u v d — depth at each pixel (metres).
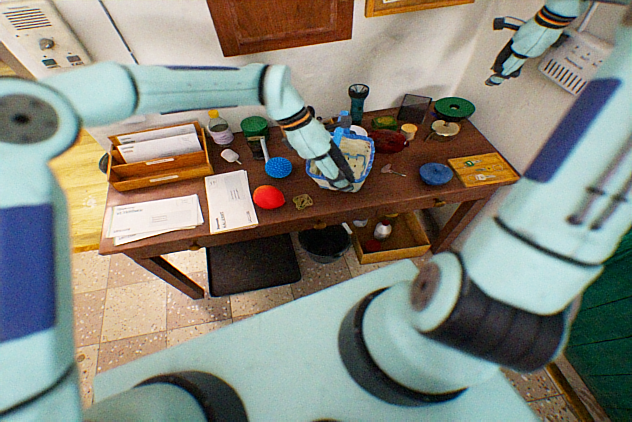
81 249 1.752
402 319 0.431
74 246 1.770
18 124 0.310
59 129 0.333
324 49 0.979
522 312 0.350
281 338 0.542
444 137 1.073
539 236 0.330
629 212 0.313
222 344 0.541
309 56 0.991
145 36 0.851
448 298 0.361
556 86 0.819
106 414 0.403
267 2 0.758
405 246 1.645
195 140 1.070
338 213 0.955
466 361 0.394
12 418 0.277
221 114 1.125
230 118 1.148
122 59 0.893
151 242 0.919
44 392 0.300
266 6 0.765
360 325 0.502
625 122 0.309
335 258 1.544
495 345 0.350
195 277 1.612
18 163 0.309
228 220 0.943
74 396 0.315
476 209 1.197
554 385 1.242
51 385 0.304
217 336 0.550
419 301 0.398
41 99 0.325
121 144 1.084
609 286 1.024
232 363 0.522
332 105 1.181
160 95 0.429
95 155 2.226
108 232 0.939
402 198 0.963
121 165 1.032
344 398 0.483
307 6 0.782
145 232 0.934
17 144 0.307
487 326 0.346
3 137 0.301
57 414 0.299
